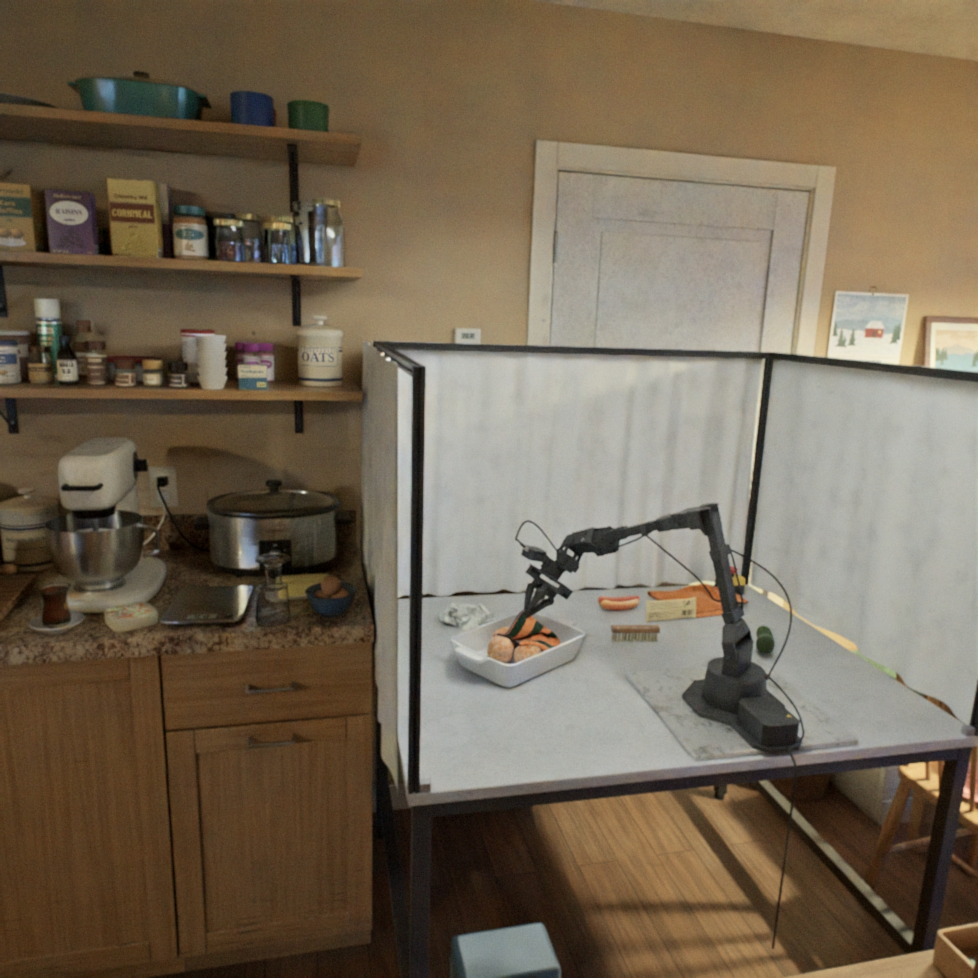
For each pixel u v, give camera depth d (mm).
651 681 1799
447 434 2231
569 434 2315
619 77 2210
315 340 2005
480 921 2093
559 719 1638
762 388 2394
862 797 2628
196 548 2204
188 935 1806
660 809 2601
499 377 2228
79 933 1750
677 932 2080
